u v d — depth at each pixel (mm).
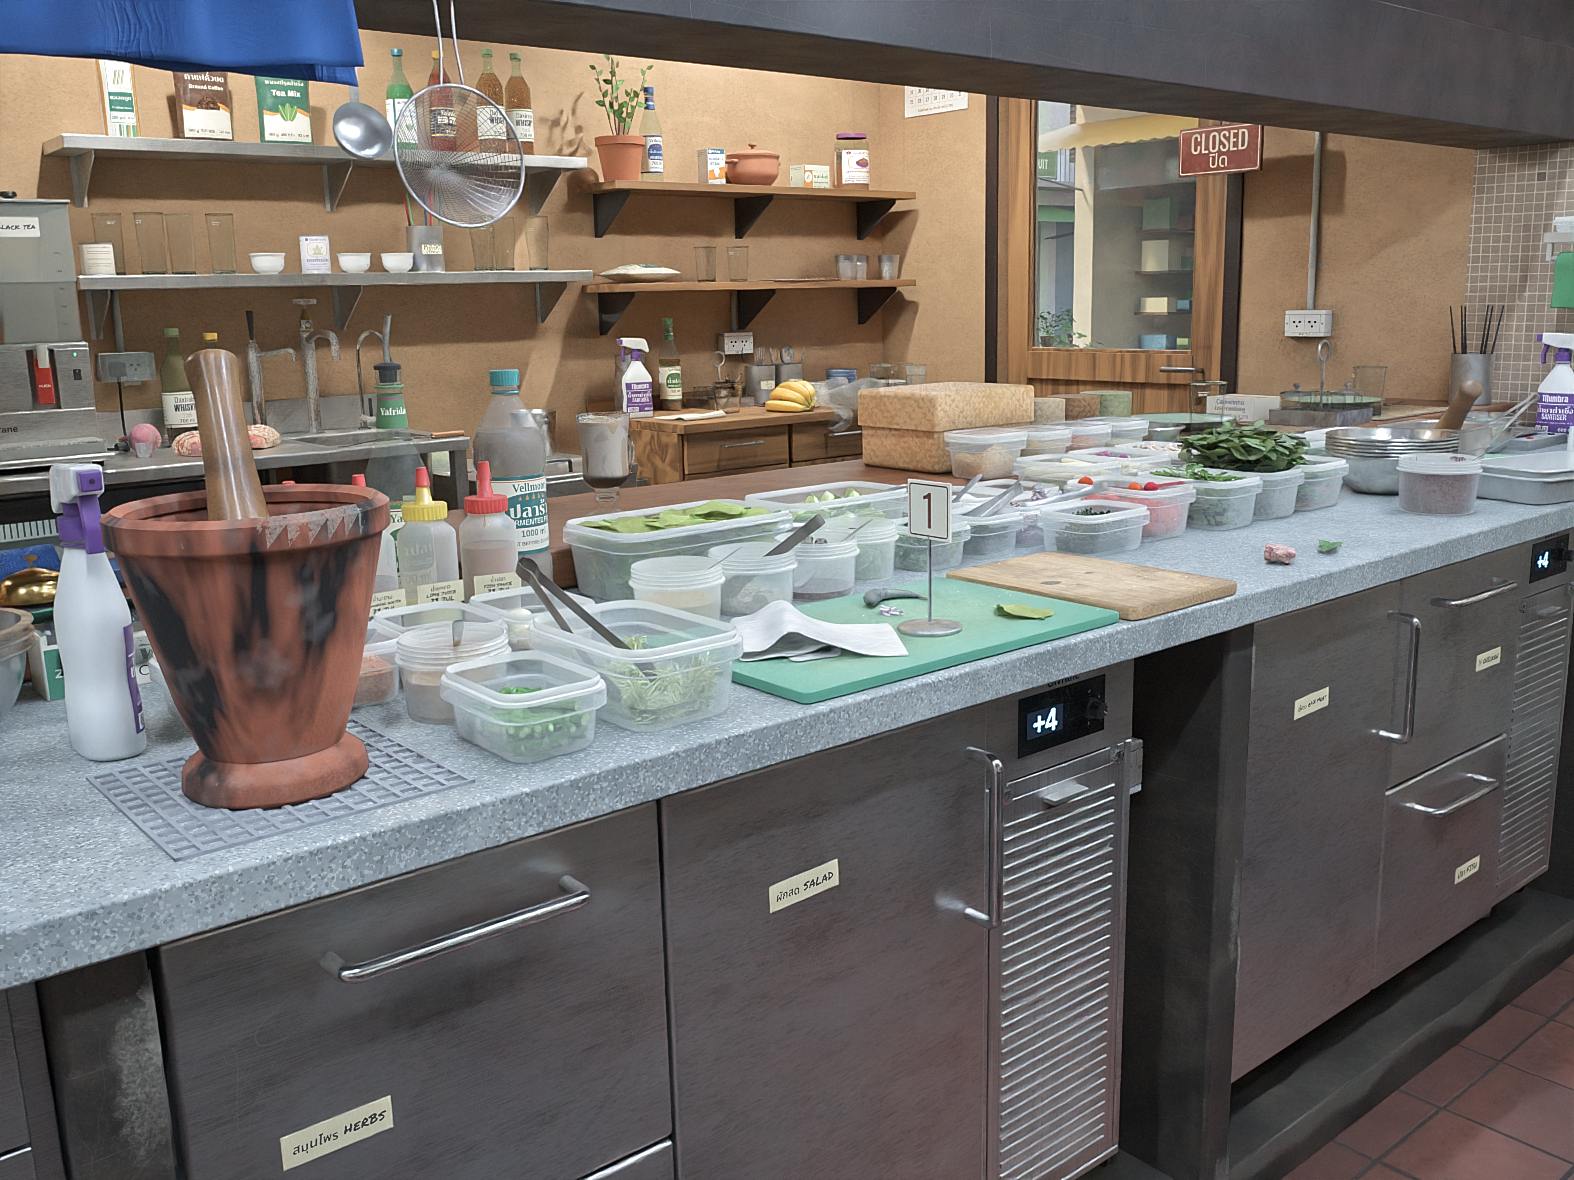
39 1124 896
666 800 1187
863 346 5072
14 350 2999
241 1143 985
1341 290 3729
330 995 1013
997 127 4548
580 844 1136
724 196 4511
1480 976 2373
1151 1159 1880
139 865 904
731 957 1261
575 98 4179
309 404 3699
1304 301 3816
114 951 858
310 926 995
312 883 935
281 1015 990
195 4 1048
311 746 1017
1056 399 2510
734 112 4557
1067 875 1596
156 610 956
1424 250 3539
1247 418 3120
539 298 4196
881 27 1805
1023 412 2421
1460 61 2794
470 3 1492
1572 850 2641
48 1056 903
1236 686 1691
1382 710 2005
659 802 1189
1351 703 1942
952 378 4885
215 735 992
